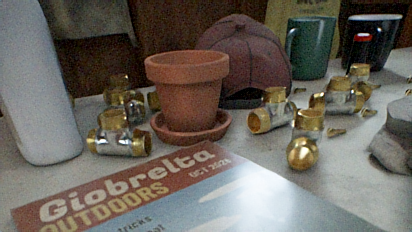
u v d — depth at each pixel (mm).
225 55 314
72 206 234
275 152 314
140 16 785
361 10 1172
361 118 385
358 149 314
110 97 351
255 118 356
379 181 262
